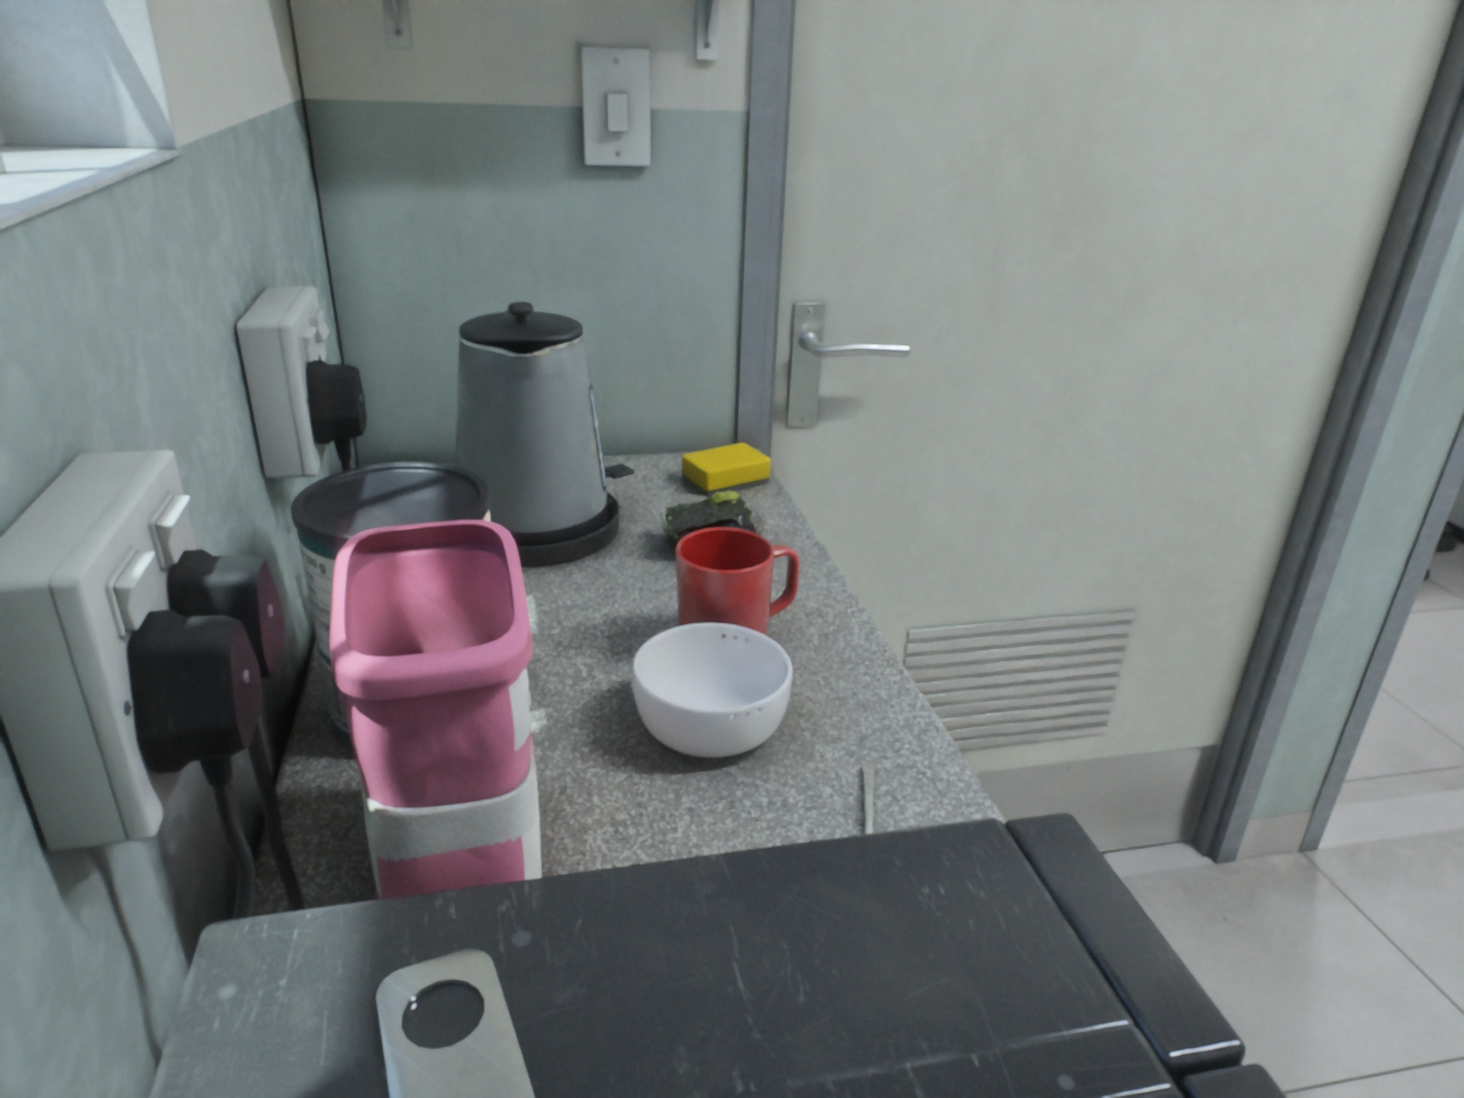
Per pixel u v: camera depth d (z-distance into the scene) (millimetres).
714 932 344
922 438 1442
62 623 351
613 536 1052
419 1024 309
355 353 1166
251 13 844
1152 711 1790
